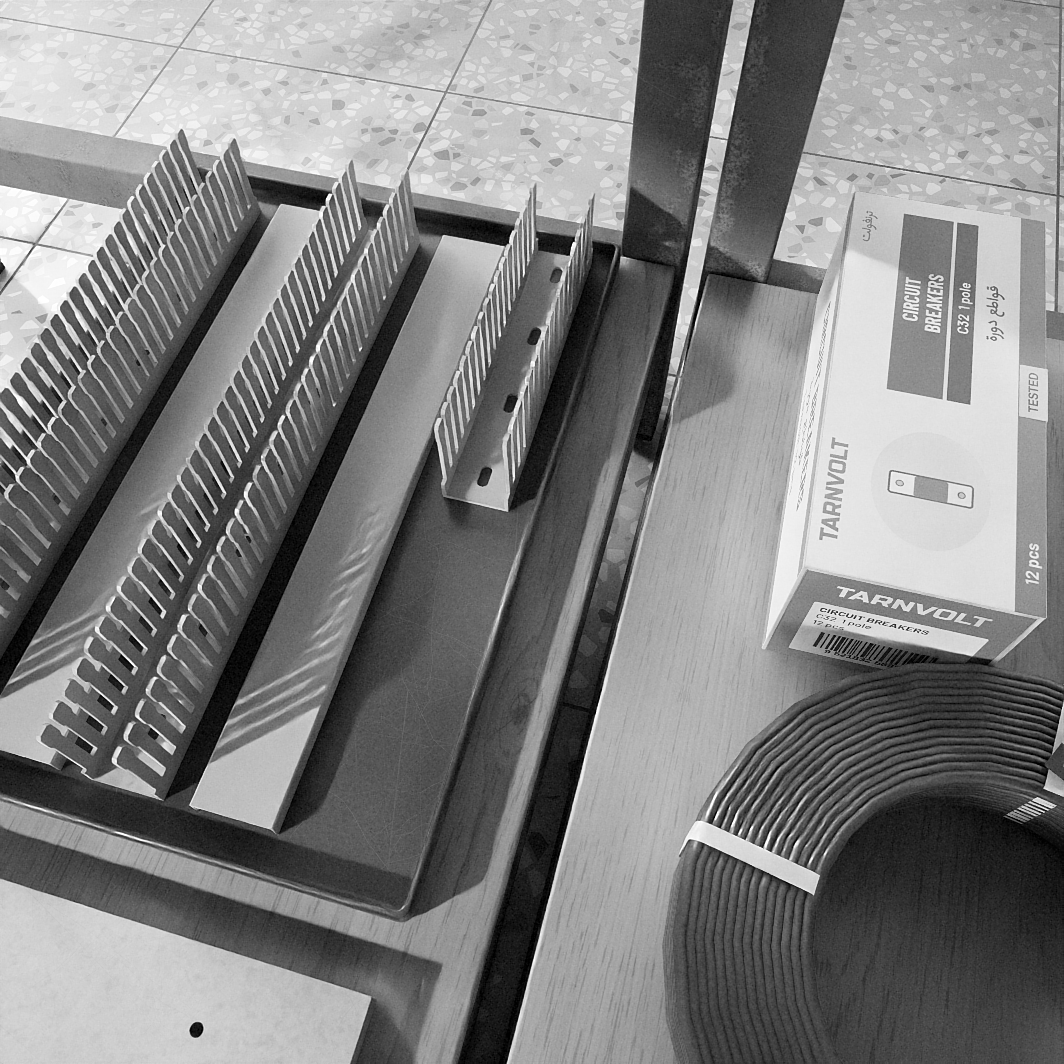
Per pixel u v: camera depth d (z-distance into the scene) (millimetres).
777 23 450
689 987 358
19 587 468
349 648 462
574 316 567
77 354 523
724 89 973
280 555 492
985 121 943
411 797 431
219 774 427
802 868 376
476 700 441
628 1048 385
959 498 405
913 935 404
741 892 373
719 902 372
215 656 449
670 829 427
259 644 468
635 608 480
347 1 1056
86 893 417
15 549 459
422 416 521
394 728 446
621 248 598
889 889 413
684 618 477
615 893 414
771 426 533
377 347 558
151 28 1038
